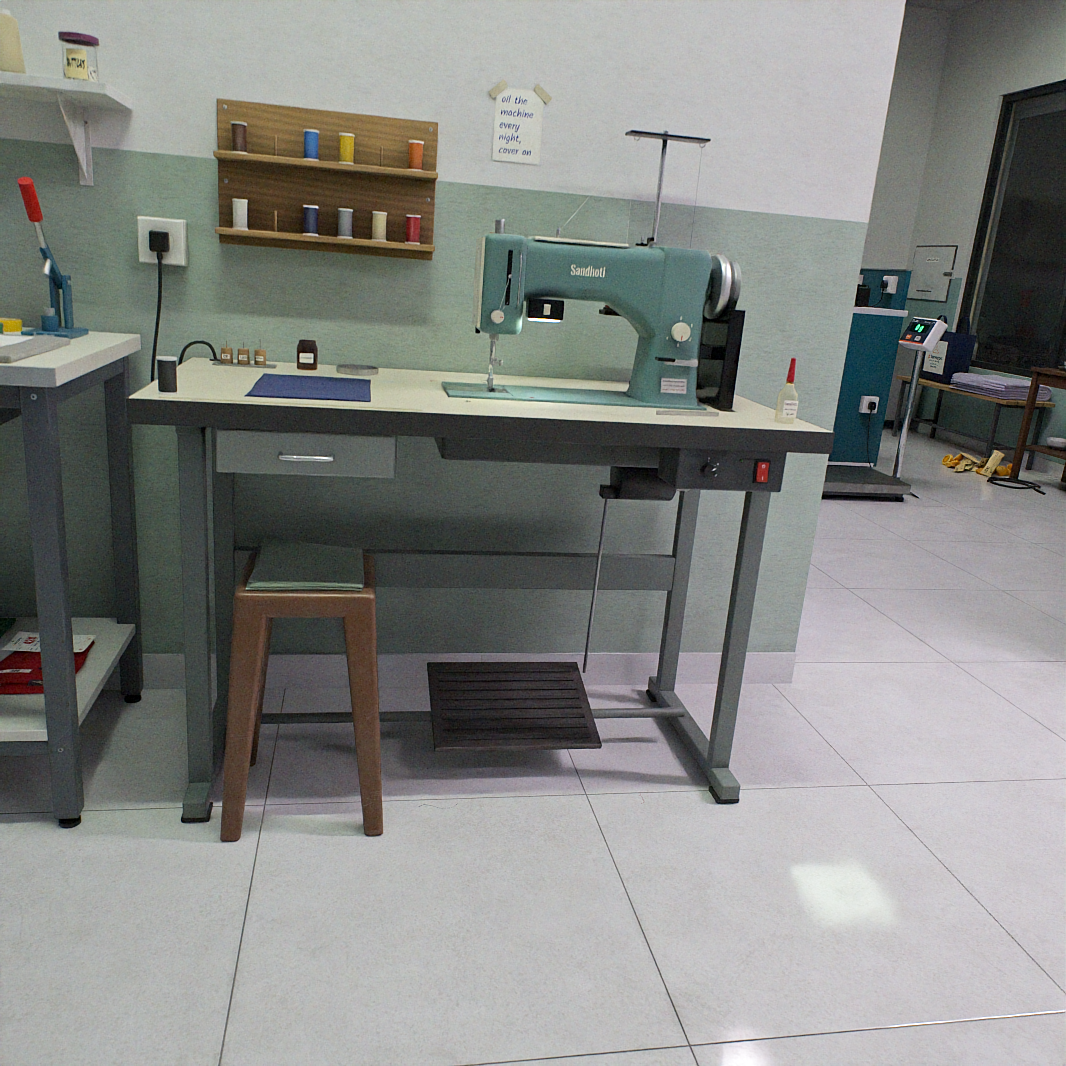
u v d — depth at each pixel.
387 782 1.813
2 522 1.951
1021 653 2.753
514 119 1.901
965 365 6.272
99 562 2.012
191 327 1.906
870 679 2.481
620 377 2.101
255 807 1.699
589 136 1.938
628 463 1.732
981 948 1.484
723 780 1.834
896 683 2.469
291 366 1.887
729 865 1.643
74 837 1.574
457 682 1.980
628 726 2.116
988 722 2.284
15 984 1.260
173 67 1.765
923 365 6.572
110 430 1.861
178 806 1.683
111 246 1.835
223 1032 1.211
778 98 1.984
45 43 1.717
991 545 3.948
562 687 2.002
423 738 1.990
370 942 1.390
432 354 2.010
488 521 2.145
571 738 1.872
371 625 1.549
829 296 2.134
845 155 2.046
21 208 1.788
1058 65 5.736
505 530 2.159
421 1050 1.208
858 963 1.429
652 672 2.331
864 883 1.623
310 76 1.811
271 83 1.803
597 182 1.968
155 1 1.729
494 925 1.447
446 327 1.999
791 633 2.381
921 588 3.289
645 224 2.011
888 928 1.513
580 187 1.964
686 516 2.085
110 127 1.775
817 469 2.258
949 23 6.800
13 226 1.794
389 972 1.335
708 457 1.591
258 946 1.364
